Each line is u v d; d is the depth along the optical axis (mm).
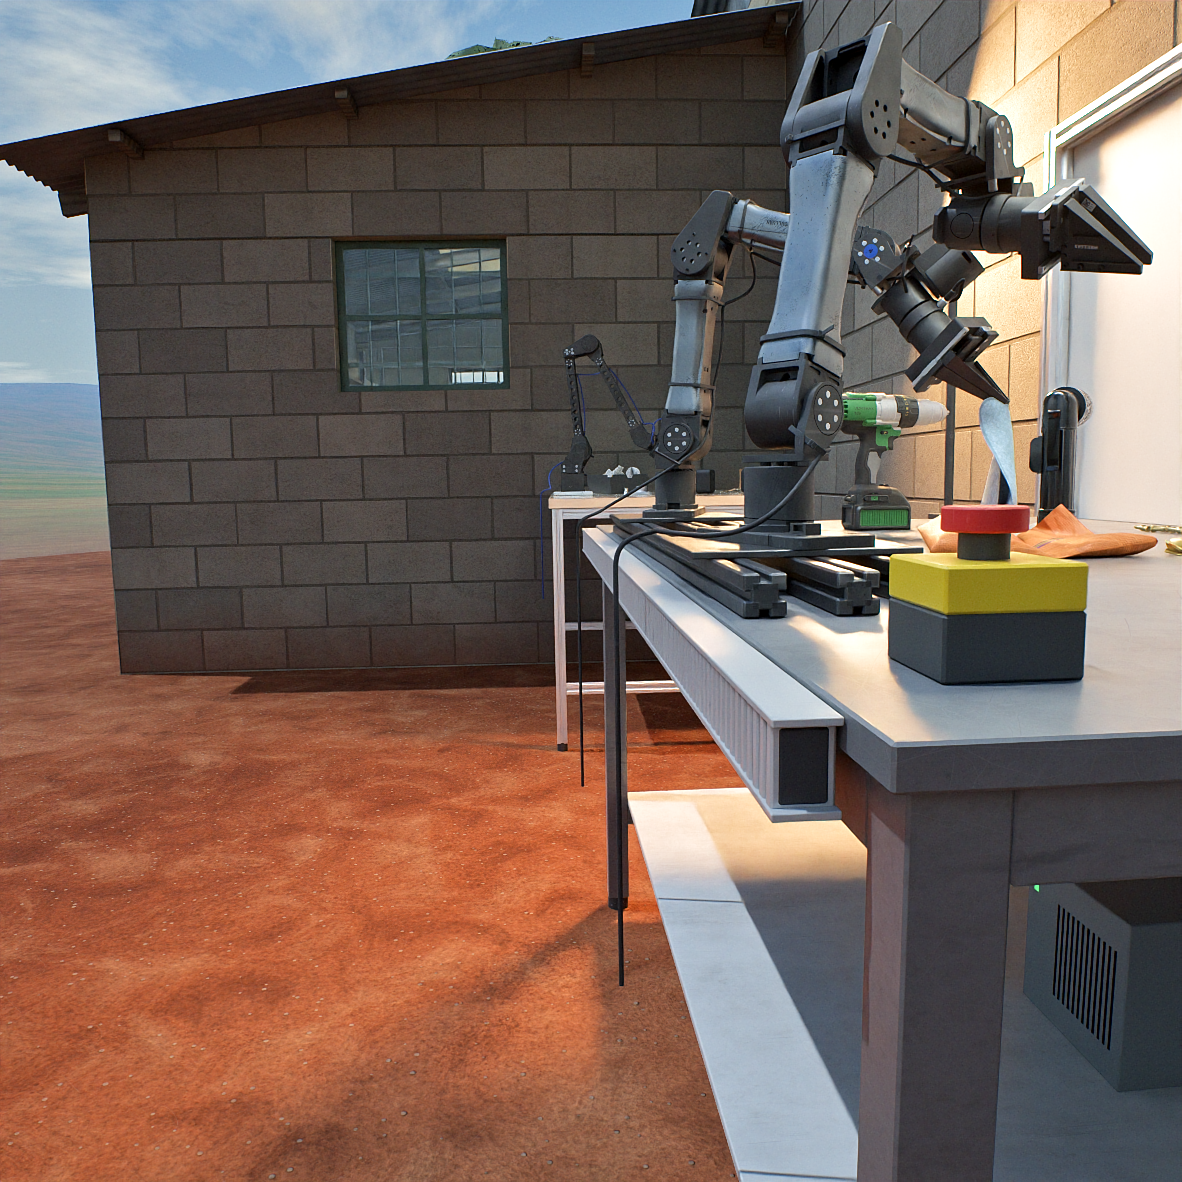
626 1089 1371
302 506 4420
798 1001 1167
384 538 4457
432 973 1709
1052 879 355
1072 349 1866
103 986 1670
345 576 4470
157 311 4278
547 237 4325
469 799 2647
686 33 4090
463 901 2003
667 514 1348
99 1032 1526
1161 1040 968
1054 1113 944
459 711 3658
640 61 4248
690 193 4332
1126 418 1700
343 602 4484
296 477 4401
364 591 4482
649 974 1694
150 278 4259
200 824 2477
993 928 356
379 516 4443
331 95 4051
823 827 1746
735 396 4456
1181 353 1546
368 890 2063
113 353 4290
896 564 473
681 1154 1234
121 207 4214
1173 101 1537
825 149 818
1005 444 1189
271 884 2099
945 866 352
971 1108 365
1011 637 422
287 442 4379
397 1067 1431
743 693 434
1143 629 560
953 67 2557
